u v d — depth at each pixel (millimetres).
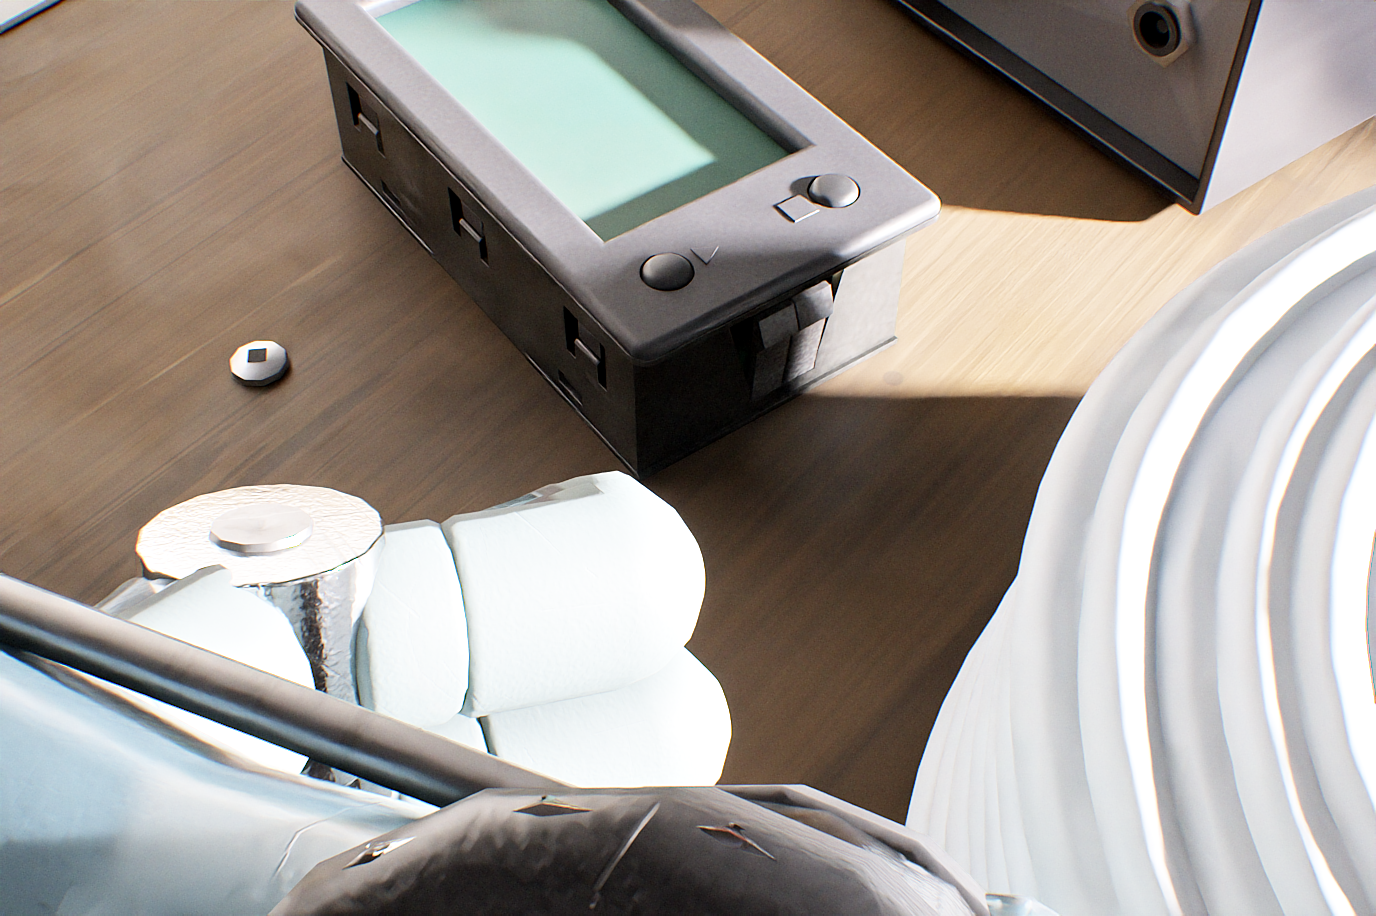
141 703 56
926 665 201
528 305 224
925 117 268
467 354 234
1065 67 264
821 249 207
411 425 226
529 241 209
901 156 261
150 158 262
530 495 121
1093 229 250
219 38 282
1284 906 122
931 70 275
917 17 280
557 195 219
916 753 193
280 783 51
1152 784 129
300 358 234
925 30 282
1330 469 146
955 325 238
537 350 229
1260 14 223
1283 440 148
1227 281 166
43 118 269
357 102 247
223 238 250
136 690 54
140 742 51
